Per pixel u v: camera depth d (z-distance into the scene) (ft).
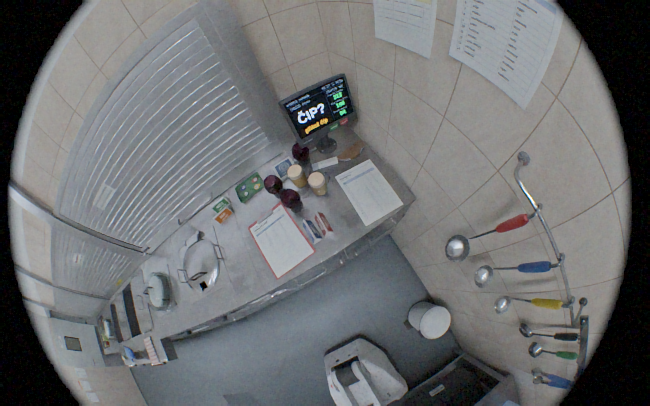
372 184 2.822
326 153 3.212
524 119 0.563
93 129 0.880
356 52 1.726
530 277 0.862
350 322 4.462
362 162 3.012
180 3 0.651
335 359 3.497
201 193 3.050
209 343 4.751
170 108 1.603
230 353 4.530
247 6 1.137
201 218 3.281
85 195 1.215
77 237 1.269
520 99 0.509
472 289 2.061
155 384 3.722
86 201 1.275
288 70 2.227
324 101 2.222
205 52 1.331
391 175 2.819
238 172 3.214
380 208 2.652
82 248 1.500
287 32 1.691
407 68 1.297
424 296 4.286
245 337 4.729
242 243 2.884
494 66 0.546
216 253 2.874
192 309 2.572
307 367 4.076
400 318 4.207
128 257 2.808
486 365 1.863
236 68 1.724
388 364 3.122
